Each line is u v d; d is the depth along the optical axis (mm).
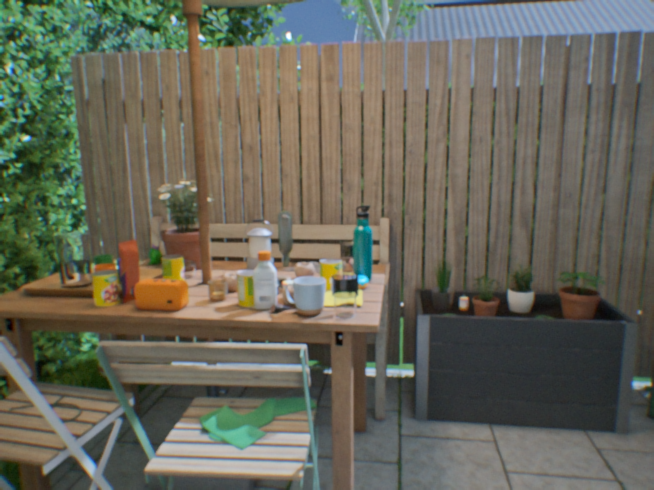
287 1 2350
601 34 2242
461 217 2474
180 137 2610
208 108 2561
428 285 2559
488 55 2325
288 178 2565
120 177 2698
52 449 1202
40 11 2576
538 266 2462
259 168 2579
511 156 2389
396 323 2619
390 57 2389
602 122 2305
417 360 2157
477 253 2494
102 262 1826
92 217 2764
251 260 1935
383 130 4732
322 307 1417
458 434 2088
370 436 2080
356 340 2035
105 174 2708
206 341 1816
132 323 1517
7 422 1309
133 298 1589
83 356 2901
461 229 2485
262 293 1461
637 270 2398
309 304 1388
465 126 2395
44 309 1496
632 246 2382
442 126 2411
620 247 2391
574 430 2110
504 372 2121
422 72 2380
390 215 2523
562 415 2109
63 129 2779
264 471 1094
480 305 2178
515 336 2078
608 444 2007
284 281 1581
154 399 2417
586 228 2398
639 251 2382
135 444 2039
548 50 2285
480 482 1780
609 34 2237
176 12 3908
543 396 2106
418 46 2362
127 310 1478
